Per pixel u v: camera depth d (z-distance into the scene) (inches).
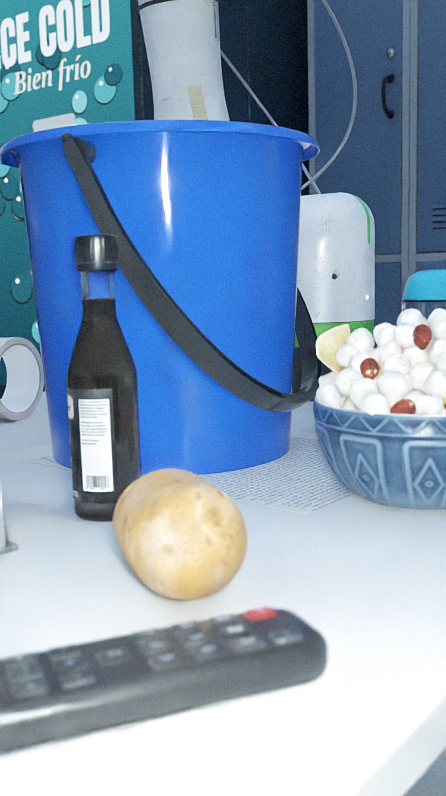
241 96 86.77
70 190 24.91
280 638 12.67
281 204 26.29
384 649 13.84
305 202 40.40
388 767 10.98
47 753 11.09
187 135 24.02
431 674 12.95
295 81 94.43
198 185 24.37
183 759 10.86
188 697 11.85
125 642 12.84
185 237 24.58
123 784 10.36
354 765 10.63
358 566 17.75
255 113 88.84
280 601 15.98
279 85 92.00
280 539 19.68
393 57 83.78
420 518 21.03
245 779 10.40
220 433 26.09
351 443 21.06
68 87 92.58
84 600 16.30
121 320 25.12
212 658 12.22
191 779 10.43
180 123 23.42
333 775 10.43
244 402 26.34
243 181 24.96
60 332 26.40
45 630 14.96
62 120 93.84
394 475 20.65
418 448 20.08
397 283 86.79
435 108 81.87
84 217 24.85
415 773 11.71
